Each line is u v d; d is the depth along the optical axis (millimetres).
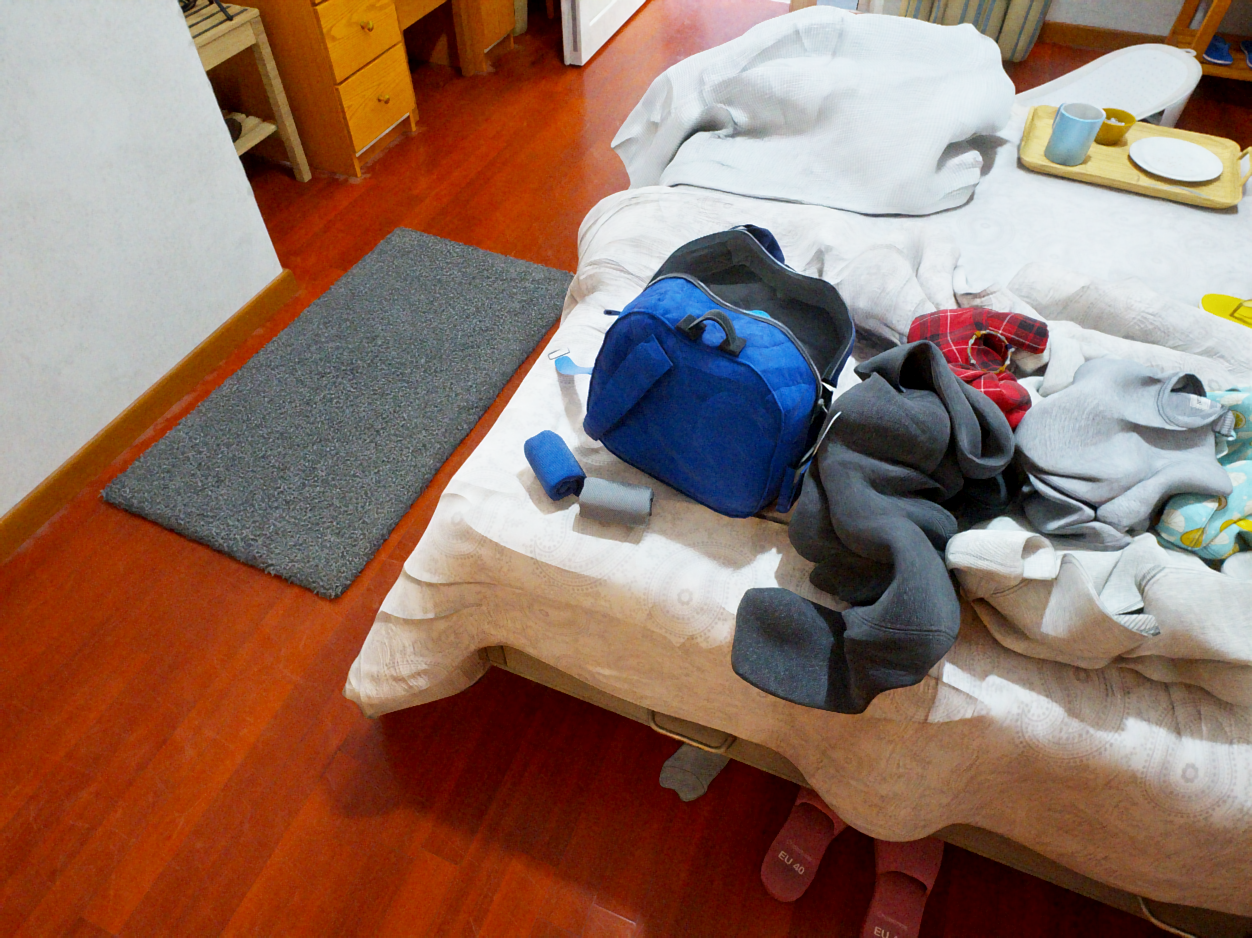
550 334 2034
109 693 1399
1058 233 1449
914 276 1145
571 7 2910
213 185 1816
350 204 2441
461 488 1045
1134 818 845
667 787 1288
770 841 1236
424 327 2026
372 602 1518
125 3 1508
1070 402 904
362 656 1141
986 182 1565
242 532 1599
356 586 1542
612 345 946
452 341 1992
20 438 1559
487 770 1309
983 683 860
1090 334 1087
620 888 1193
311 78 2332
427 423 1801
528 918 1167
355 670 1156
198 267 1842
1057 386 1004
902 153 1441
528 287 2126
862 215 1491
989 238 1439
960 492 963
